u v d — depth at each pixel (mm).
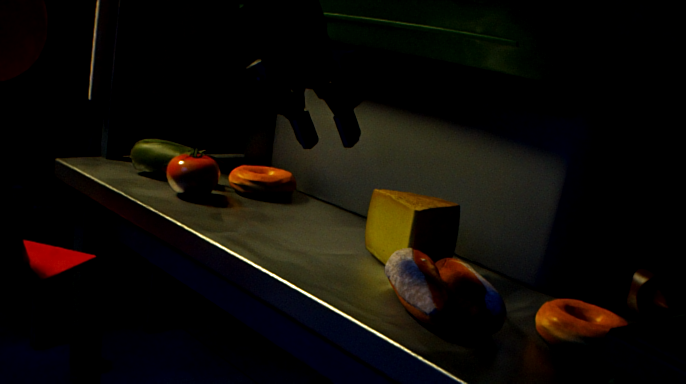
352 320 763
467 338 754
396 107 1055
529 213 916
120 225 1230
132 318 2969
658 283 814
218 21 1376
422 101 1016
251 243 955
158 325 2867
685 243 1077
